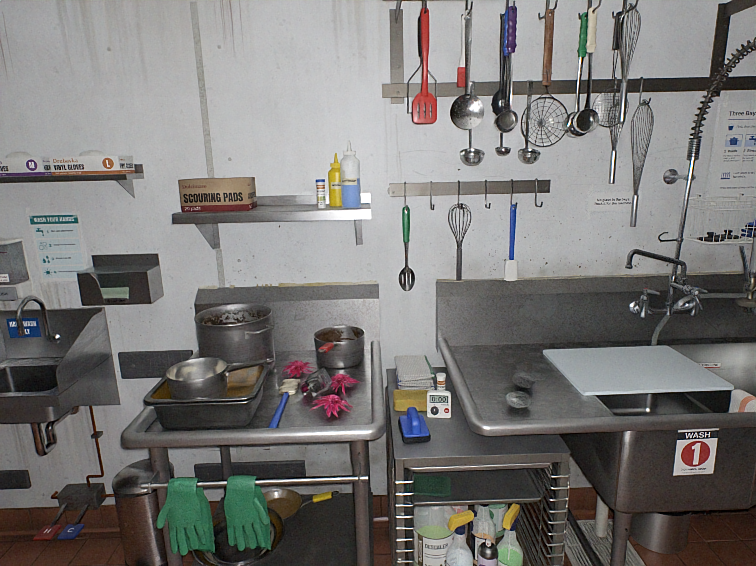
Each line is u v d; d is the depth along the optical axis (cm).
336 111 192.0
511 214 190.2
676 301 206.6
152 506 201.8
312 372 185.6
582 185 201.1
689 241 207.8
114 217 199.5
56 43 183.9
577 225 205.0
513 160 198.1
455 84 187.4
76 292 206.5
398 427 162.1
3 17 181.4
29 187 195.9
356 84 189.9
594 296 205.2
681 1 185.8
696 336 210.6
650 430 144.7
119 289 202.0
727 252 209.3
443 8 184.3
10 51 184.1
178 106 190.1
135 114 190.4
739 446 146.7
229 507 140.6
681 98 194.0
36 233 200.1
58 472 226.2
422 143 195.7
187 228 201.3
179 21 183.1
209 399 141.5
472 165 190.0
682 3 185.9
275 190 198.6
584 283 207.8
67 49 184.4
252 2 182.2
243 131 192.9
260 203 199.3
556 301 205.3
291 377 181.6
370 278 208.2
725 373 207.9
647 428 140.0
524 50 188.5
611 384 167.1
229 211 179.1
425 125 194.1
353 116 192.6
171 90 188.7
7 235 200.2
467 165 191.0
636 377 171.9
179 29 183.8
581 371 177.8
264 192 198.6
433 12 184.5
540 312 206.3
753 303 173.9
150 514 202.0
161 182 196.7
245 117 191.7
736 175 201.4
